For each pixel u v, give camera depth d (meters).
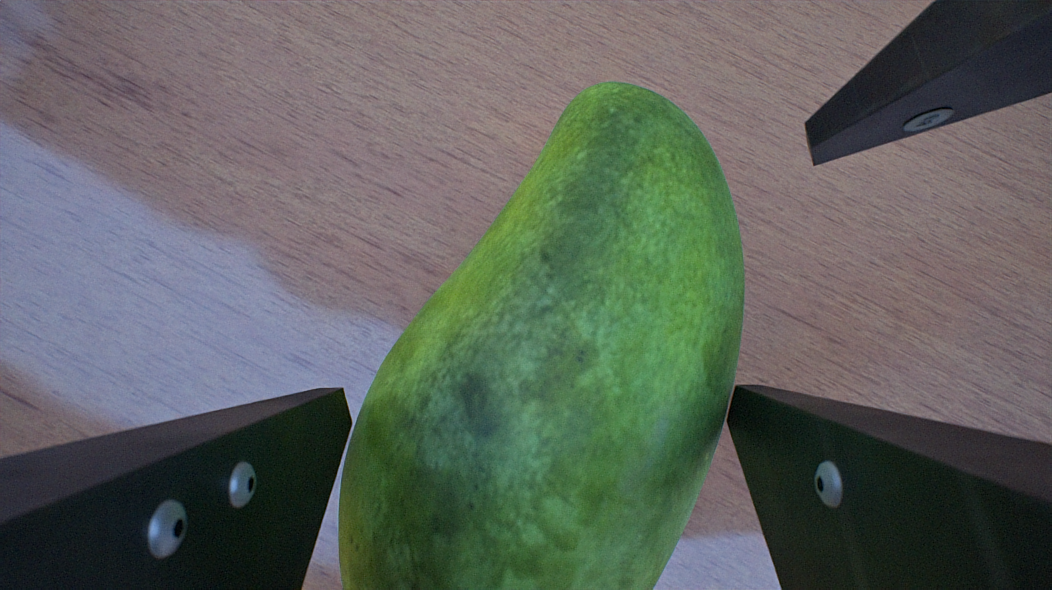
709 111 0.240
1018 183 0.243
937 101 0.101
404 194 0.219
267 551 0.093
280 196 0.215
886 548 0.073
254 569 0.089
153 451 0.071
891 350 0.219
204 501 0.076
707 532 0.196
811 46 0.253
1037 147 0.249
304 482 0.108
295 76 0.228
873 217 0.233
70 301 0.198
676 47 0.247
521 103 0.234
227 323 0.201
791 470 0.101
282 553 0.099
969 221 0.237
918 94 0.097
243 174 0.216
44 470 0.063
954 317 0.225
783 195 0.233
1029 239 0.237
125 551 0.061
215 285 0.204
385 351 0.203
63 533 0.053
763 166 0.235
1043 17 0.080
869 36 0.257
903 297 0.225
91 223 0.206
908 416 0.090
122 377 0.193
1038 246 0.236
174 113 0.220
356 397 0.198
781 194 0.233
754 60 0.249
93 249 0.204
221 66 0.227
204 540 0.076
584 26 0.246
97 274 0.202
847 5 0.261
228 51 0.229
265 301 0.204
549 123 0.232
